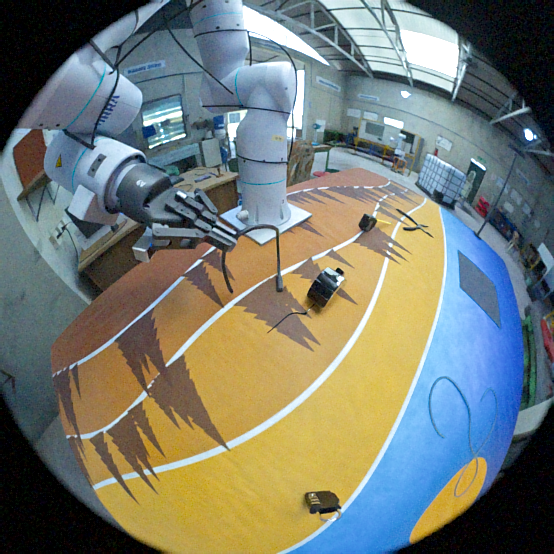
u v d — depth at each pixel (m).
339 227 0.480
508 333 0.193
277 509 0.081
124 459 0.088
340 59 2.805
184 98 2.060
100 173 0.099
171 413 0.180
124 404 0.167
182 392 0.207
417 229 0.510
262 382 0.229
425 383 0.199
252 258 0.395
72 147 0.061
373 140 4.561
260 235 0.433
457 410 0.138
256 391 0.220
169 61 1.048
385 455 0.130
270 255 0.401
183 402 0.197
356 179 0.799
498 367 0.148
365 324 0.289
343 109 5.564
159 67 1.040
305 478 0.124
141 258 0.194
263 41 1.588
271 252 0.408
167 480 0.091
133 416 0.158
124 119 0.106
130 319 0.282
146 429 0.149
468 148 2.631
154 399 0.190
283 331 0.285
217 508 0.071
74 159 0.071
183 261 0.391
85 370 0.180
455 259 0.413
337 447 0.156
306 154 1.334
